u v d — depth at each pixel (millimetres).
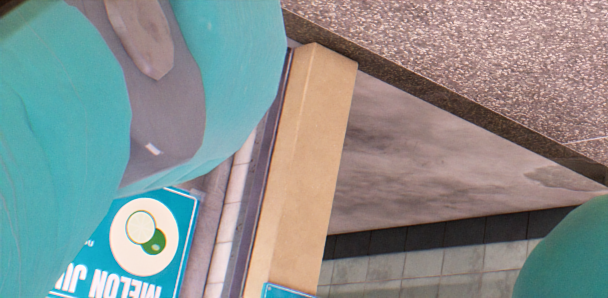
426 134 3733
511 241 4385
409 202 4446
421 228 4689
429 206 4465
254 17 83
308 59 3140
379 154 3966
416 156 3942
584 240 102
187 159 68
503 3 2826
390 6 2909
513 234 4376
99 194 57
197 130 70
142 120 63
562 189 4096
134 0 68
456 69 3226
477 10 2876
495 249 4419
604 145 3646
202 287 3032
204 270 3046
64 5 60
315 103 3114
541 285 103
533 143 3700
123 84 61
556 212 4287
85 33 59
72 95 55
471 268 4458
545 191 4138
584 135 3585
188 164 81
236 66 79
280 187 3006
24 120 51
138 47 65
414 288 4604
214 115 78
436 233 4627
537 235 4302
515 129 3604
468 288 4429
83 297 2796
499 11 2868
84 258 2816
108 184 59
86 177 55
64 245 53
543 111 3441
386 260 4762
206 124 78
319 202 3062
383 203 4496
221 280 3012
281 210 2972
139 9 68
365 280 4794
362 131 3773
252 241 2989
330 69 3173
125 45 65
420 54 3159
